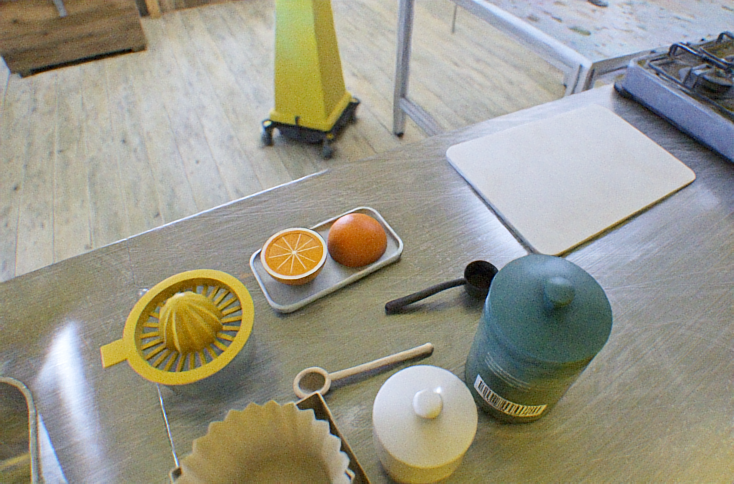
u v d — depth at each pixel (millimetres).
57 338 394
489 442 378
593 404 412
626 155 708
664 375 440
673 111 792
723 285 538
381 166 635
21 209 1584
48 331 398
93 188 1711
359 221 502
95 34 2370
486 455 370
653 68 821
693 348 466
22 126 1957
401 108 2027
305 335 435
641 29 1285
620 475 365
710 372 446
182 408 367
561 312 327
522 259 364
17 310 408
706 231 609
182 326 338
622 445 384
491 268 499
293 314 451
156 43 2686
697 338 476
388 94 2448
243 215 541
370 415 386
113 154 1875
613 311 494
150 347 350
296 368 409
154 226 1607
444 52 2909
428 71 2690
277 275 437
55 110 2080
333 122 1983
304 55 1770
